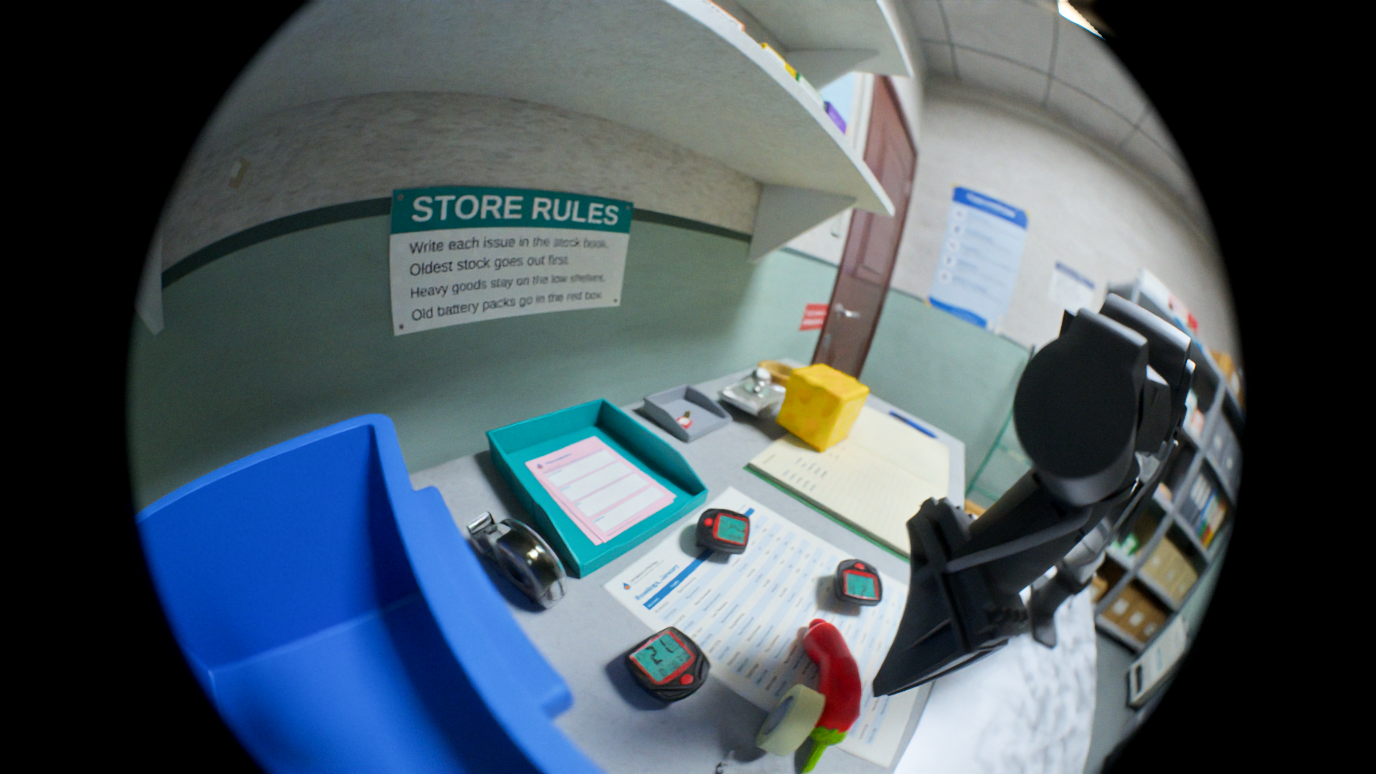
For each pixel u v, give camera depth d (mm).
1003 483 1523
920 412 1864
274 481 94
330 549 133
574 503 341
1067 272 970
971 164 1172
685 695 174
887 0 473
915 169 1346
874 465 499
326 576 130
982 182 1174
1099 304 853
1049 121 616
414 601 195
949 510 152
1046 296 1121
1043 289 1124
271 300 139
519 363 400
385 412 286
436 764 89
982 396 1557
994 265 1309
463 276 296
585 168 334
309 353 194
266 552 87
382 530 167
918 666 129
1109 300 77
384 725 94
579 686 185
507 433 377
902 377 1900
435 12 55
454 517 291
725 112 256
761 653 231
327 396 224
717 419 560
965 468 1705
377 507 160
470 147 229
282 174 91
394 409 294
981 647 98
